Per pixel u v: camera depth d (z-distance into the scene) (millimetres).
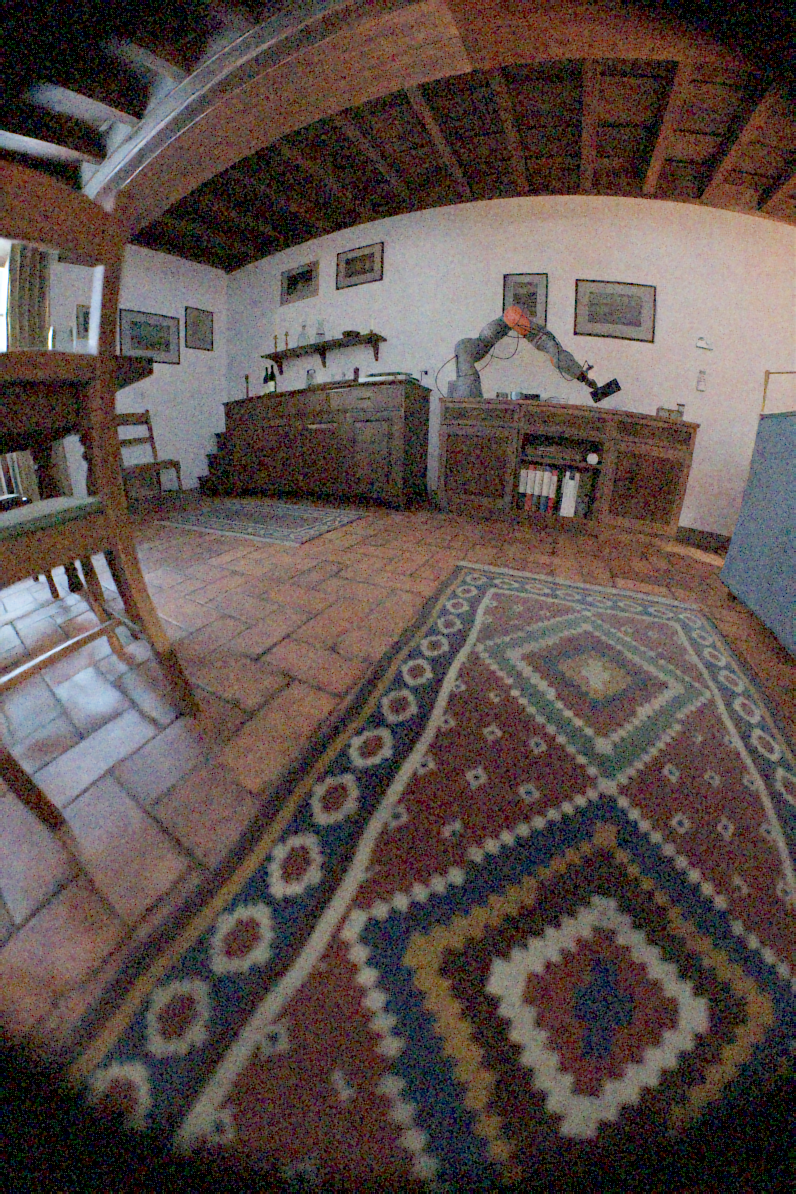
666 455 1612
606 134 883
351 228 2034
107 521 431
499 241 1751
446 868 369
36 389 435
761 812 359
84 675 646
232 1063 131
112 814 366
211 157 828
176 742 528
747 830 339
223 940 251
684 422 1500
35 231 155
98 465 402
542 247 1671
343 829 418
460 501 2230
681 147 785
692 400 1708
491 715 644
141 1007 152
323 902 317
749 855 302
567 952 253
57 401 487
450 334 2172
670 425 1541
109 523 435
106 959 186
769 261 1071
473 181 1526
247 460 2758
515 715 643
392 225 1930
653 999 178
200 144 727
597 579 1335
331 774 507
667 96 485
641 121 715
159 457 2632
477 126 1009
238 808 432
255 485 2823
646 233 1360
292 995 210
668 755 513
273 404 2438
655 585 1295
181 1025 151
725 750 497
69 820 330
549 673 766
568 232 1558
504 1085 130
